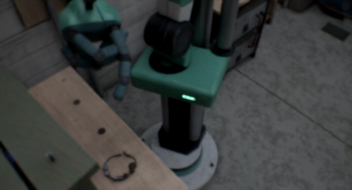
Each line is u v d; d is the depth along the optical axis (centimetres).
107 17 37.2
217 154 149.6
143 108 177.3
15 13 112.7
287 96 183.1
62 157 32.1
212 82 80.0
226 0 73.6
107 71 178.5
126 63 37.6
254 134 163.2
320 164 148.9
